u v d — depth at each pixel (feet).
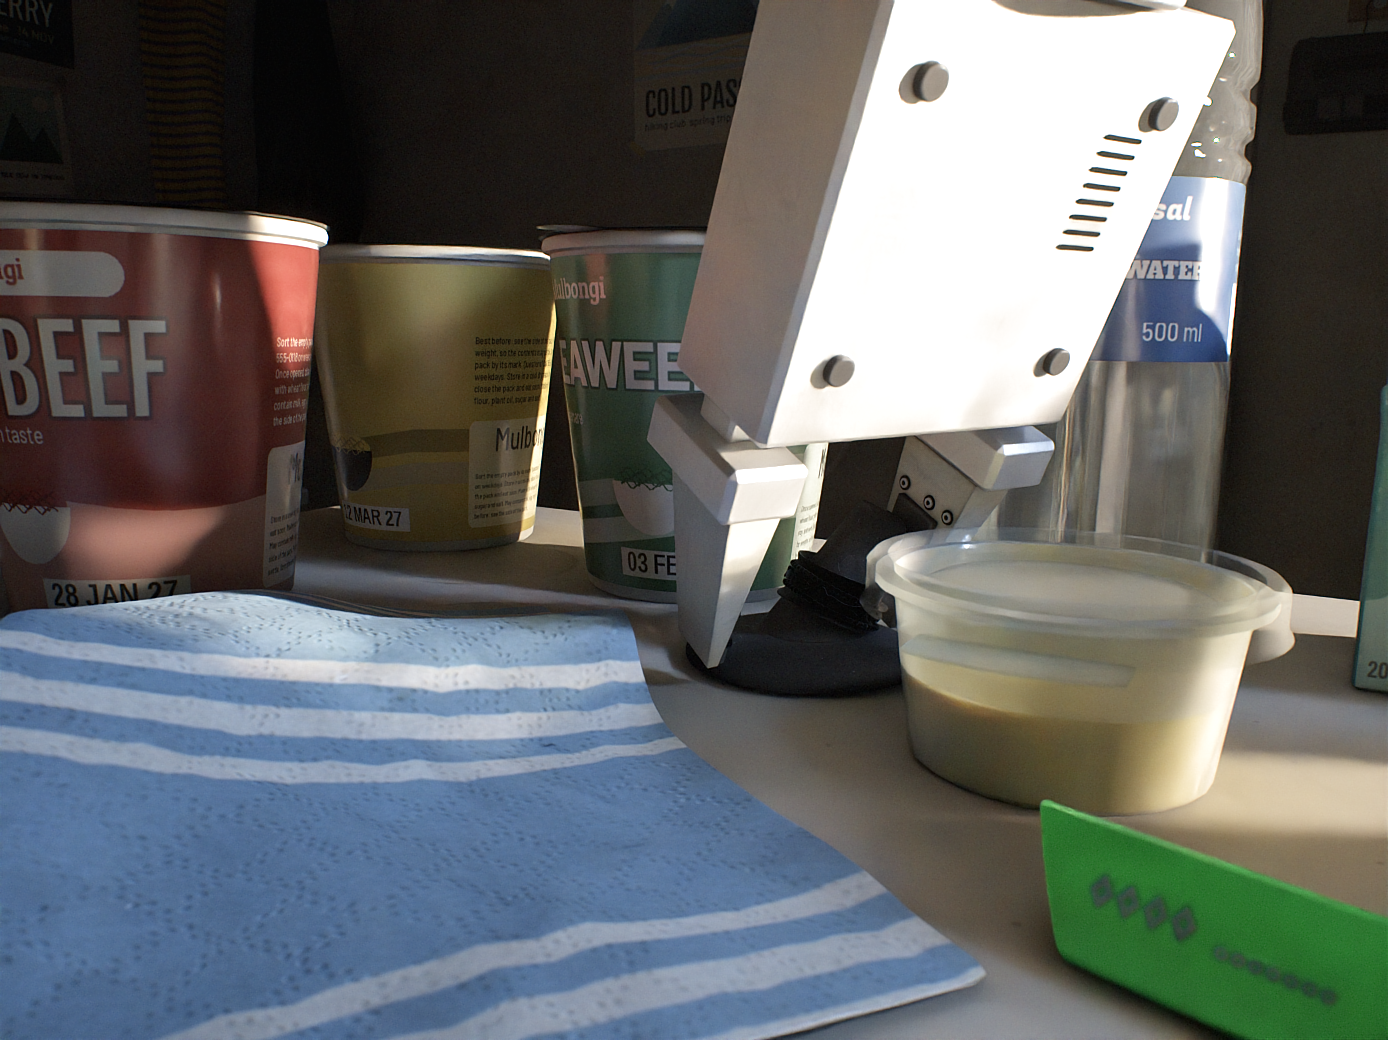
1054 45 0.575
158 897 0.445
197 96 7.223
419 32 8.268
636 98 7.420
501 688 0.682
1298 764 0.669
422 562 1.203
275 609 0.695
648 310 0.962
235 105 7.724
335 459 1.287
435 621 0.715
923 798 0.612
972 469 0.789
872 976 0.426
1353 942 0.383
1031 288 0.676
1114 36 0.592
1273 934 0.399
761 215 0.613
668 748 0.661
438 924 0.437
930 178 0.585
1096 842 0.452
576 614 0.756
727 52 7.039
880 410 0.672
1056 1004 0.425
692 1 7.108
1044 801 0.475
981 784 0.610
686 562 0.769
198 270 0.844
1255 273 5.742
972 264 0.639
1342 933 0.386
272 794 0.538
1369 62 5.055
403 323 1.182
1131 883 0.436
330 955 0.414
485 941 0.426
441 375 1.203
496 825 0.555
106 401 0.837
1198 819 0.591
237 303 0.874
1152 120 0.639
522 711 0.674
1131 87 0.620
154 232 0.820
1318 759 0.678
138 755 0.525
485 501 1.265
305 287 0.948
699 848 0.535
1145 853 0.438
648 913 0.464
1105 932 0.436
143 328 0.833
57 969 0.396
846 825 0.577
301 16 7.641
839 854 0.522
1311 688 0.816
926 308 0.641
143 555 0.877
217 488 0.897
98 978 0.396
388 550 1.265
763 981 0.415
